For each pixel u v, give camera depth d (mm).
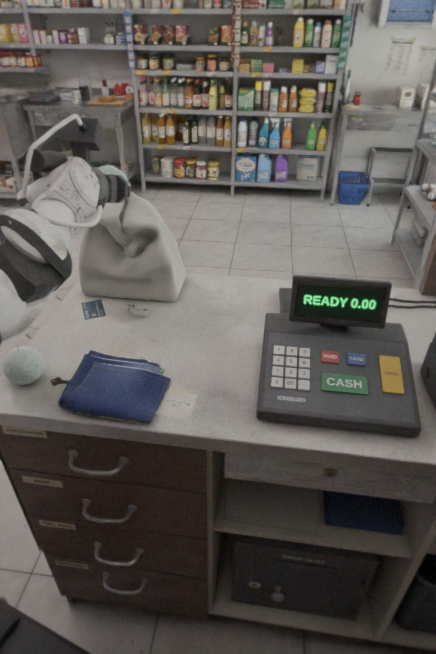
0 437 947
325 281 919
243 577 1247
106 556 1178
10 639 1179
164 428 846
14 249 473
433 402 888
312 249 3546
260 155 4308
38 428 884
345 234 3785
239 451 835
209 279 1313
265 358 916
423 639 1260
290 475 886
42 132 4361
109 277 1204
